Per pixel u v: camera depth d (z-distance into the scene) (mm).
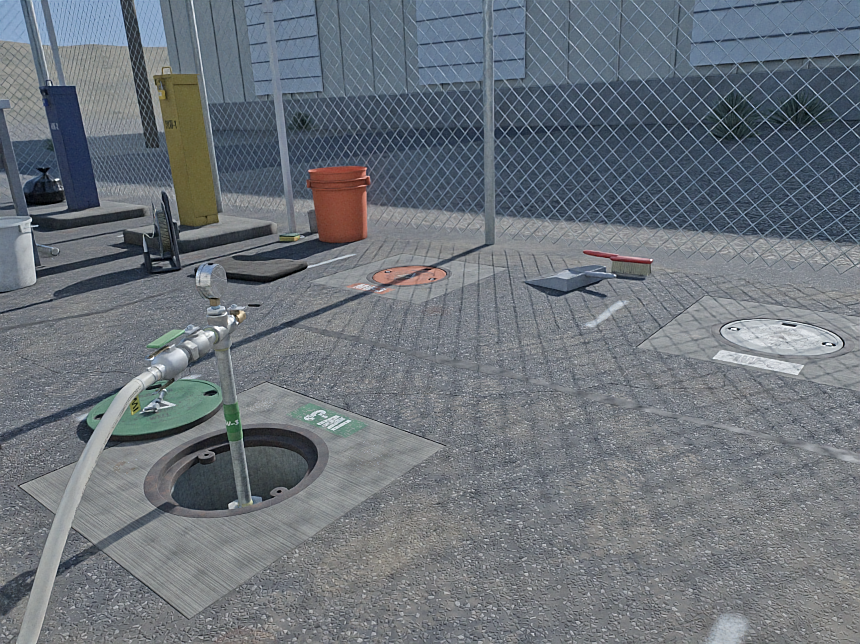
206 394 1652
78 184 4449
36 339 2149
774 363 1707
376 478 1264
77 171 4431
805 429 1377
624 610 918
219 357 1249
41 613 827
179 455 1398
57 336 2169
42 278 2957
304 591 980
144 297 2582
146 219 4475
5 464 1382
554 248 3103
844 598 926
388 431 1443
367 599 958
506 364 1777
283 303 2423
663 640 866
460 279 2640
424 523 1123
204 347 1151
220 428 1492
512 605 935
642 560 1013
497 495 1193
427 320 2163
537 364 1768
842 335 1876
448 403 1563
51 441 1470
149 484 1280
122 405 960
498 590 964
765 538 1052
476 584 978
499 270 2752
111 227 4215
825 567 985
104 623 939
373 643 880
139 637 911
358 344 1974
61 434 1500
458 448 1359
